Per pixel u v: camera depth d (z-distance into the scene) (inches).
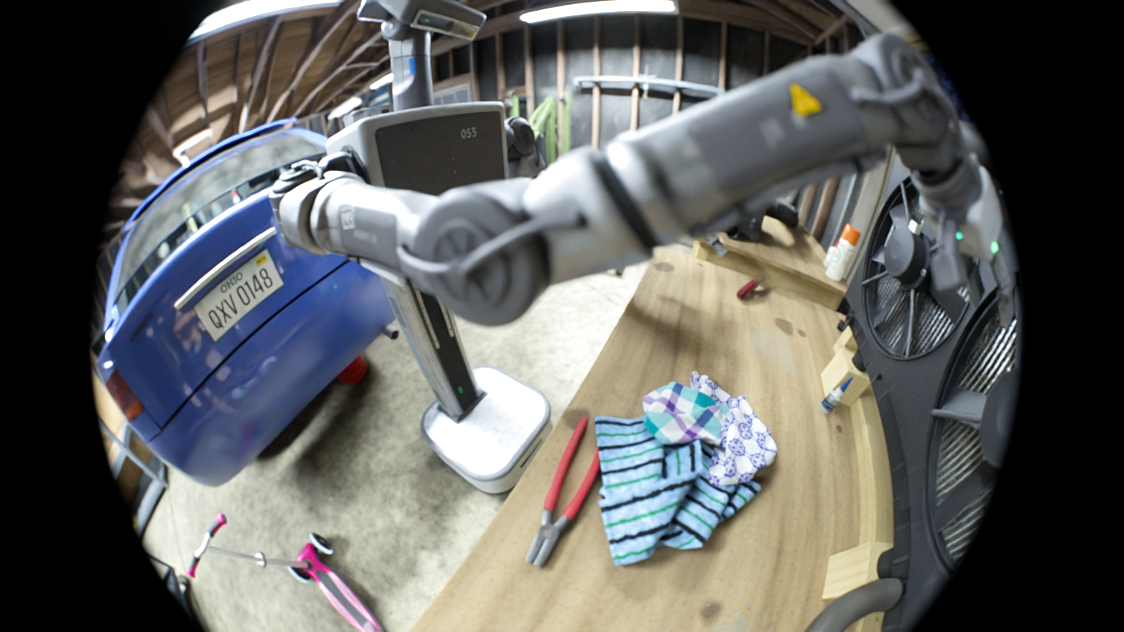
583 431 15.26
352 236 8.42
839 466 11.27
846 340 17.50
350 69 110.36
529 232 5.48
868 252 11.98
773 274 30.02
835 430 13.37
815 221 52.53
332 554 26.92
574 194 5.31
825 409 14.54
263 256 20.15
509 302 6.83
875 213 28.30
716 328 22.18
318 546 24.63
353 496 36.09
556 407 52.73
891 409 8.12
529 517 11.90
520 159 21.30
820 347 19.89
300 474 36.55
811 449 12.82
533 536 11.15
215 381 15.87
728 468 11.86
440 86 106.99
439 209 6.08
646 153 4.63
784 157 3.56
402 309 25.51
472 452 35.26
